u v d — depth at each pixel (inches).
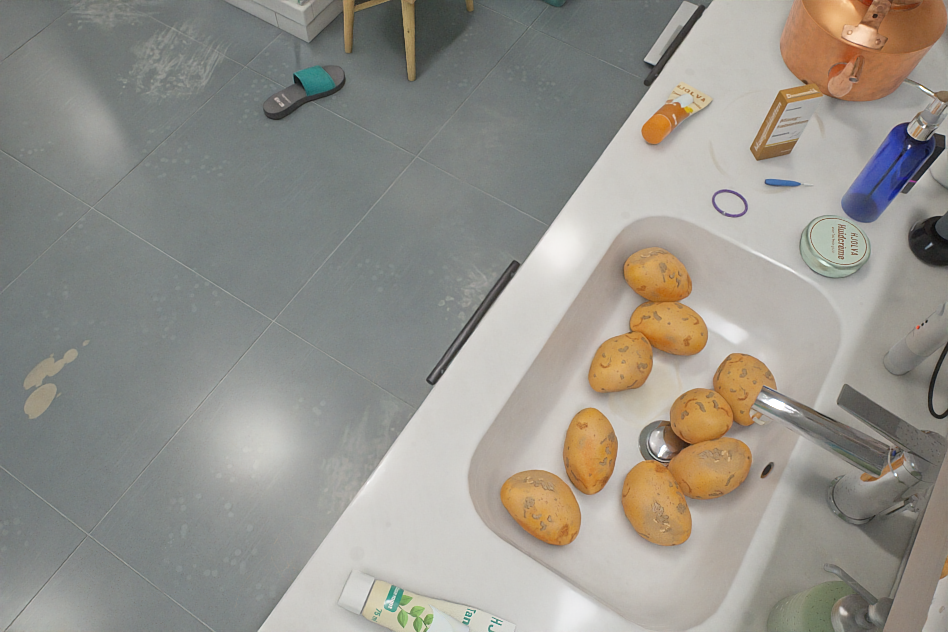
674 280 36.87
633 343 36.16
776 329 37.94
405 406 68.32
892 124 40.20
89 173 79.72
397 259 75.53
